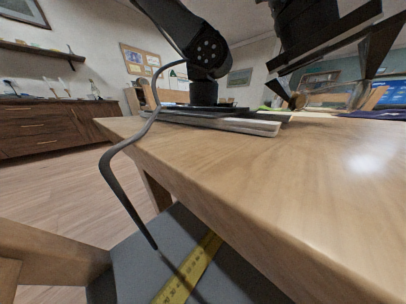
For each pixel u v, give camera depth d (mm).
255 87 2769
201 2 1563
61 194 804
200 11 1716
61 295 382
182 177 59
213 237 219
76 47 1386
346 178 56
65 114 1245
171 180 73
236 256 194
